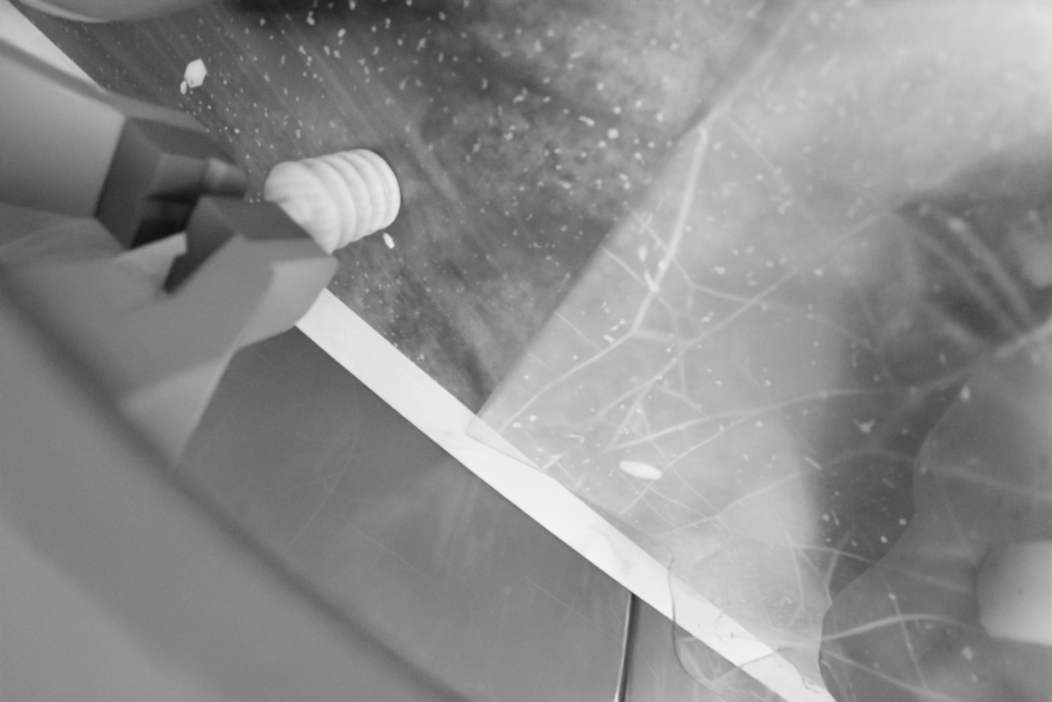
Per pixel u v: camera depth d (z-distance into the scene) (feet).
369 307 0.380
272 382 0.340
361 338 0.394
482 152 0.250
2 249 0.244
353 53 0.237
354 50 0.236
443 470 0.402
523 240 0.279
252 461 0.294
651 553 0.459
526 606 0.370
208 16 0.252
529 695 0.319
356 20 0.223
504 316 0.326
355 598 0.286
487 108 0.232
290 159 0.308
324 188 0.220
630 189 0.231
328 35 0.235
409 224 0.306
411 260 0.327
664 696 0.401
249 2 0.236
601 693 0.360
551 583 0.402
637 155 0.218
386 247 0.328
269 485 0.293
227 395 0.309
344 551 0.301
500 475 0.425
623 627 0.424
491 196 0.267
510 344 0.342
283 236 0.167
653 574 0.463
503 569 0.378
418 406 0.407
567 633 0.378
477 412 0.415
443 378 0.403
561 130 0.225
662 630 0.457
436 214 0.291
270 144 0.306
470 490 0.408
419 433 0.409
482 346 0.356
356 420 0.373
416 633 0.297
